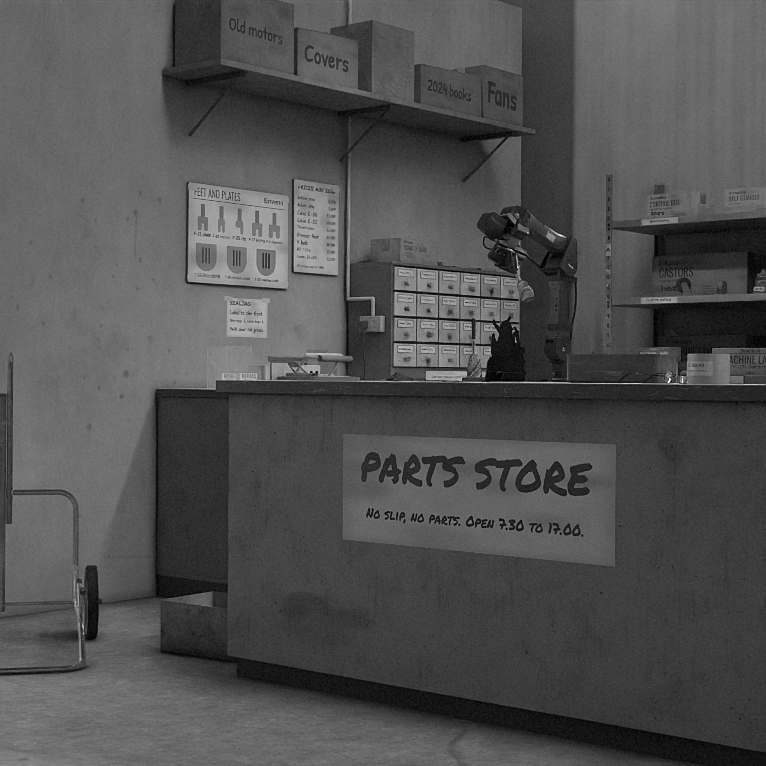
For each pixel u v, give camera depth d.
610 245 7.414
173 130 6.302
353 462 4.256
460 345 7.334
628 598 3.672
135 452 6.154
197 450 6.073
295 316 6.867
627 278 7.943
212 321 6.476
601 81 8.054
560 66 8.225
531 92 8.349
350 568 4.261
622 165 7.967
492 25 8.004
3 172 5.660
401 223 7.438
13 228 5.695
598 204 8.062
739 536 3.481
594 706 3.734
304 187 6.889
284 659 4.428
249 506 4.526
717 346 7.342
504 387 3.880
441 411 4.052
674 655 3.589
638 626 3.653
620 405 3.690
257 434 4.506
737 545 3.484
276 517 4.452
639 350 7.448
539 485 3.843
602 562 3.720
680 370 7.478
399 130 7.423
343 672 4.277
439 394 4.018
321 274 6.998
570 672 3.780
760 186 7.453
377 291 6.997
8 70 5.675
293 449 4.409
